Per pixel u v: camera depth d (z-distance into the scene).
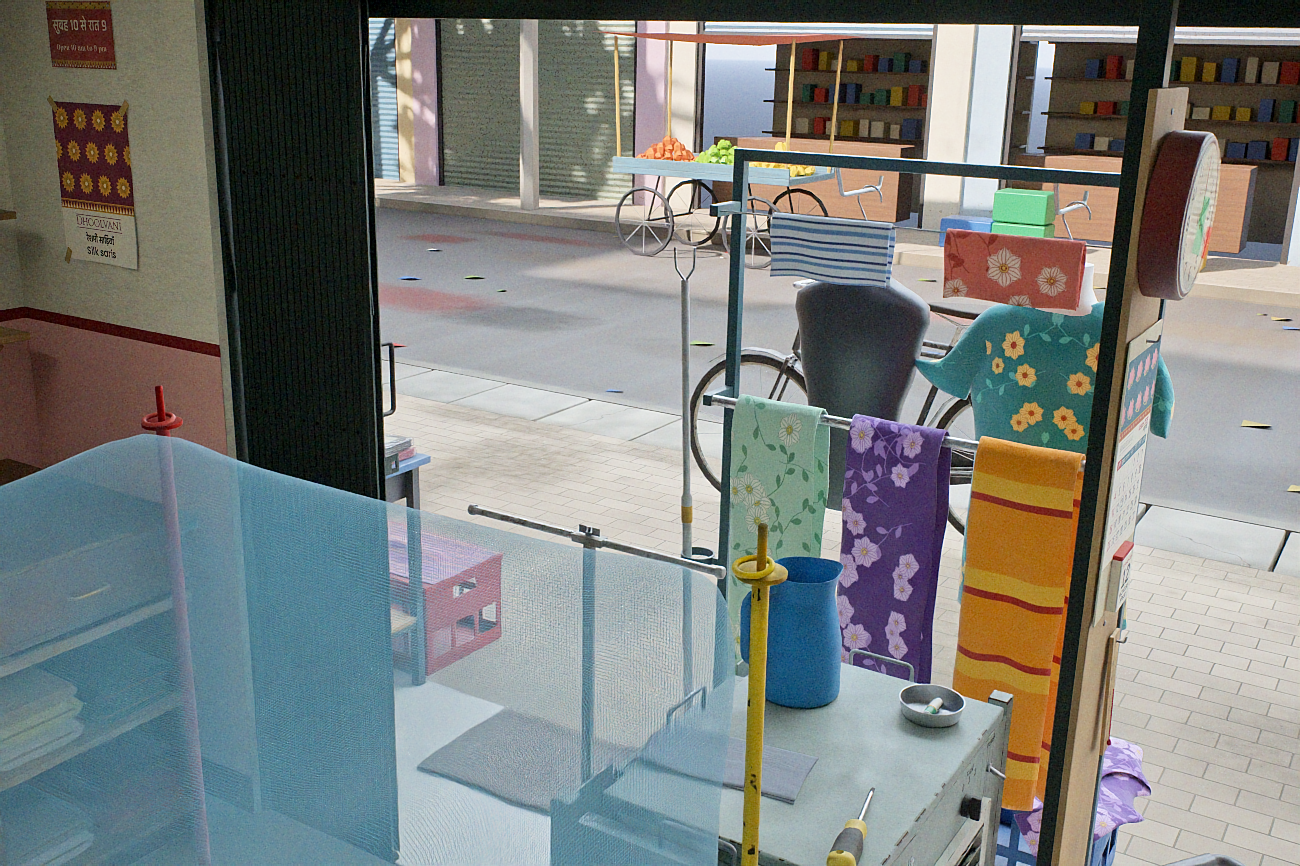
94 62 3.027
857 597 2.645
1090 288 2.583
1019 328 2.624
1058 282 2.313
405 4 2.696
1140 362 1.797
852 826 1.527
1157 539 5.490
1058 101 15.489
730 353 2.823
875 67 16.361
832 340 2.860
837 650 1.845
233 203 2.937
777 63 17.215
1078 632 1.939
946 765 1.708
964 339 2.710
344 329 2.842
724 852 1.560
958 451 5.224
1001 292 2.373
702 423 7.039
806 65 16.730
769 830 1.556
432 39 16.828
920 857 1.624
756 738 1.213
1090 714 1.967
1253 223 14.674
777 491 2.701
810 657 1.819
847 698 1.880
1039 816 2.930
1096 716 2.013
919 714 1.796
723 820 1.574
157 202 3.029
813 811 1.598
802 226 2.556
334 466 2.960
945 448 2.549
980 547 2.483
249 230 2.930
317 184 2.785
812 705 1.840
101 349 3.272
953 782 1.697
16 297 3.382
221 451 3.114
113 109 3.033
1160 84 1.707
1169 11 1.681
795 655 1.819
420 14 2.682
